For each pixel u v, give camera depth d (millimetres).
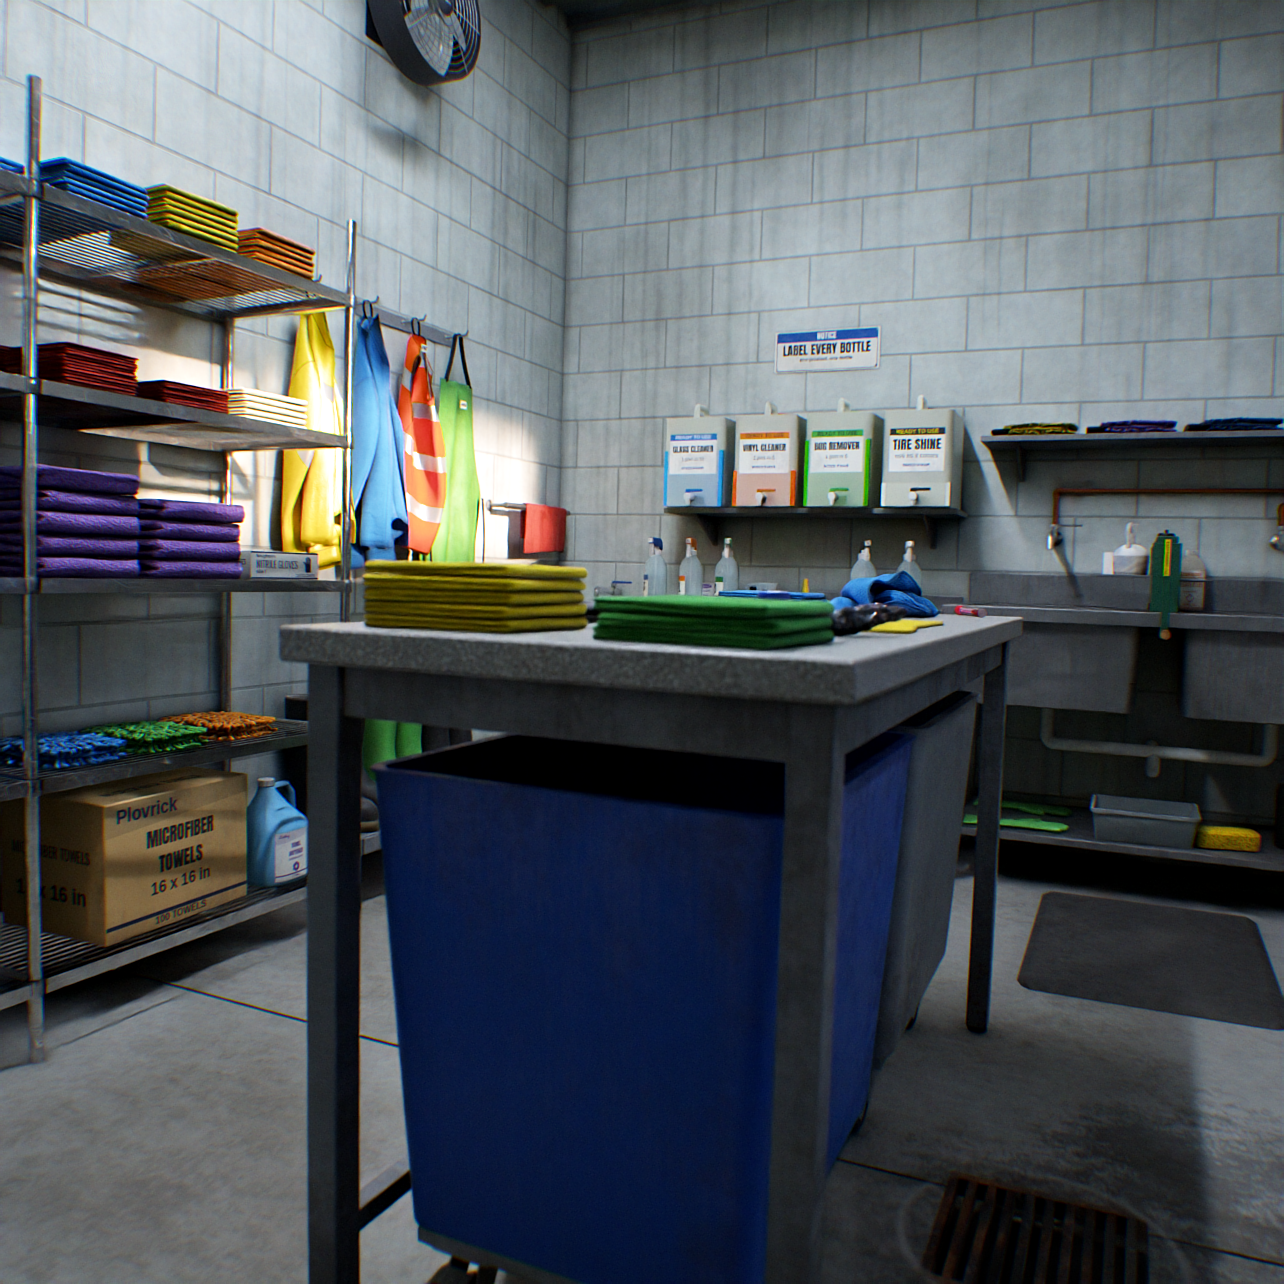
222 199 2875
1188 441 3477
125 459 2645
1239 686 3083
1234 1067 2128
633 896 1081
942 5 3896
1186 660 3151
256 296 2725
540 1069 1153
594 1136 1133
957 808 2142
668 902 1065
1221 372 3569
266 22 2975
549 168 4430
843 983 1327
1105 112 3682
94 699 2599
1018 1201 1676
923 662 1200
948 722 1888
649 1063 1094
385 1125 1831
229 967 2530
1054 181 3764
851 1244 1533
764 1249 1124
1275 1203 1645
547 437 4533
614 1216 1133
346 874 1205
